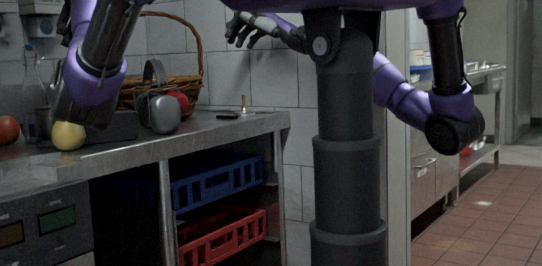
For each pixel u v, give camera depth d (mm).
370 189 998
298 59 1860
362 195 991
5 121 1465
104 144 1425
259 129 1764
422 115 1432
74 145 1335
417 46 4886
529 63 6603
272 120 1822
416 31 4847
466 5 5984
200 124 1737
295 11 996
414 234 3280
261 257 2019
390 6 1013
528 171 4702
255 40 1873
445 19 1269
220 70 2067
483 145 4736
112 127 1441
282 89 1916
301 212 1943
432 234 3266
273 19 1716
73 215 1170
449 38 1293
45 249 1120
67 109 1024
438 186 3348
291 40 1686
